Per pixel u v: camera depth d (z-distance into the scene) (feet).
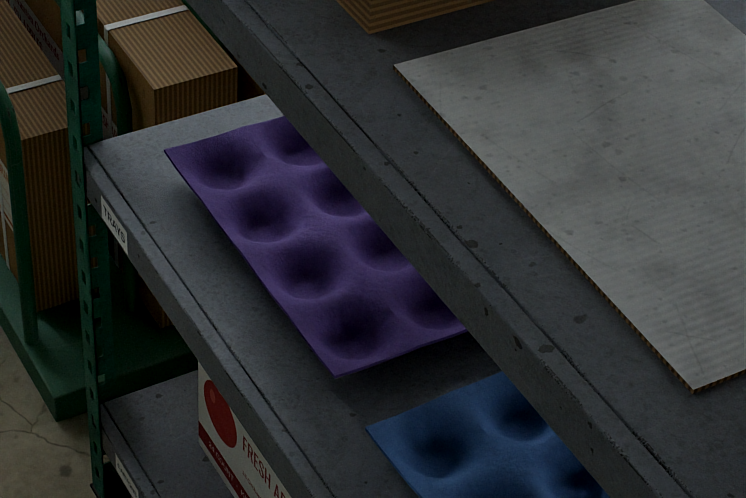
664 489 3.332
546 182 4.013
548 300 3.722
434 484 4.978
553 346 3.618
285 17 4.494
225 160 6.152
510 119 4.193
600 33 4.509
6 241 8.140
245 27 4.463
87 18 5.910
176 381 7.270
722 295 3.750
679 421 3.469
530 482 5.008
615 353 3.609
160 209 5.995
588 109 4.246
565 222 3.906
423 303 5.673
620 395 3.516
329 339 5.511
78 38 5.942
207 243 5.874
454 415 5.202
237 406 5.421
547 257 3.830
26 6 8.427
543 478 5.062
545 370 3.575
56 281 7.990
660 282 3.770
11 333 8.025
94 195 6.149
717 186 4.044
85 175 6.177
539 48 4.437
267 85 4.443
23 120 7.477
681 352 3.605
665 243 3.873
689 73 4.395
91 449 7.292
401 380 5.434
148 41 7.365
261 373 5.419
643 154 4.120
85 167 6.157
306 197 5.957
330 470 5.129
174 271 5.768
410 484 4.975
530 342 3.623
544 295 3.733
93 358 6.808
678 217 3.946
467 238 3.862
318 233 5.790
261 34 4.433
